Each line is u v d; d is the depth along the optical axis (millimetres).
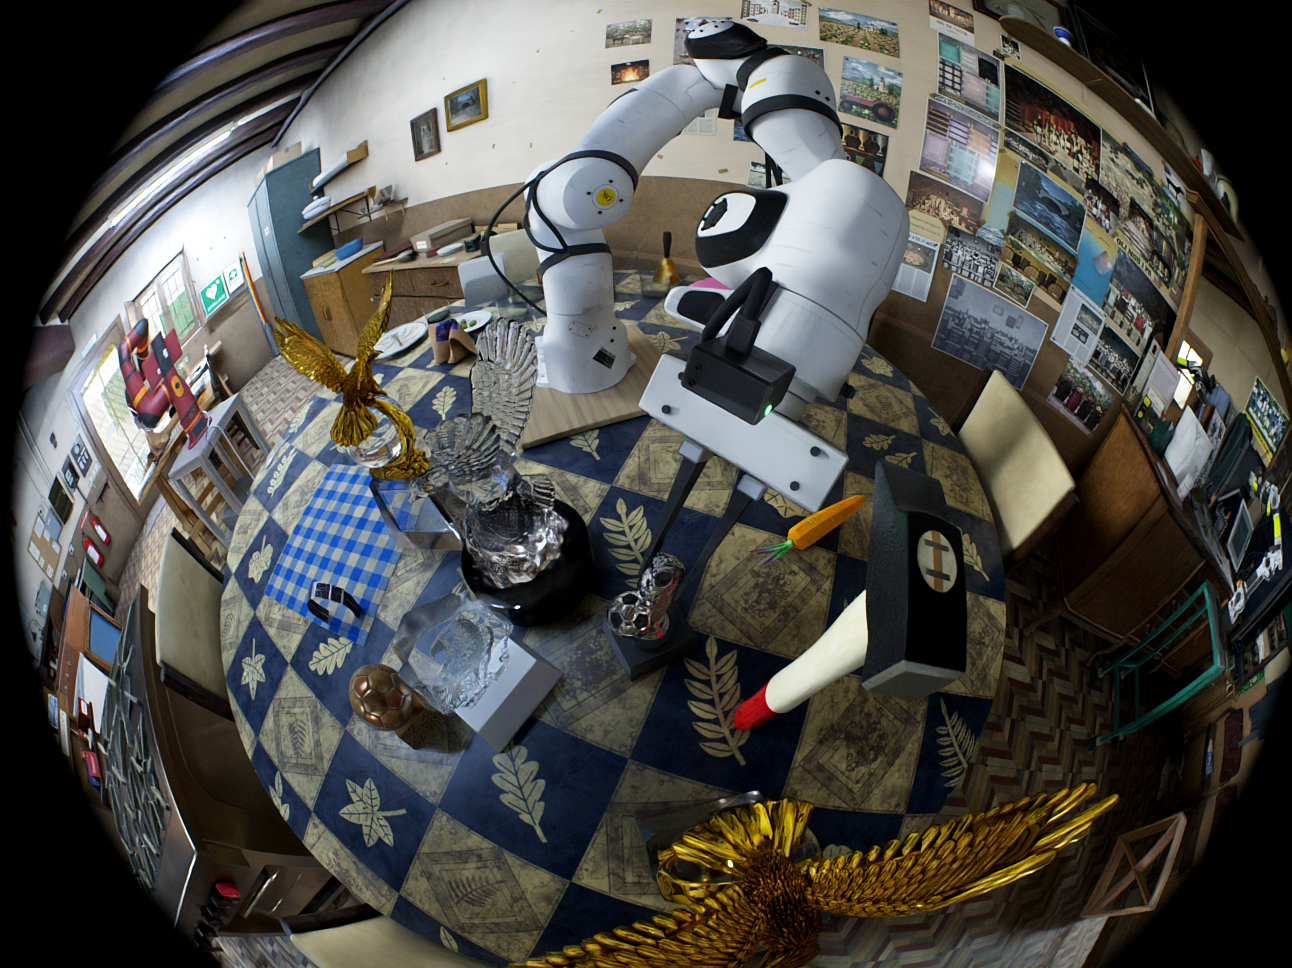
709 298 239
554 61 737
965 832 63
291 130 932
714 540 290
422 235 1320
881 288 205
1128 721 568
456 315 934
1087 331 626
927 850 68
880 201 174
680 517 515
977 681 352
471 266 880
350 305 1821
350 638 380
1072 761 627
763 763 325
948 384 1133
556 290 527
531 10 485
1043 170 370
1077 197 336
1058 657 967
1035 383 901
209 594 346
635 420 632
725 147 906
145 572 884
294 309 1971
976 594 431
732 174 977
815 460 235
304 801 217
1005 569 500
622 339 653
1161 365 363
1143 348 442
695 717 359
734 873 107
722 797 304
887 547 127
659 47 635
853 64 475
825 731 342
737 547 487
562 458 578
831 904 72
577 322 567
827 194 185
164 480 813
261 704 282
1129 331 467
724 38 219
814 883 88
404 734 293
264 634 352
